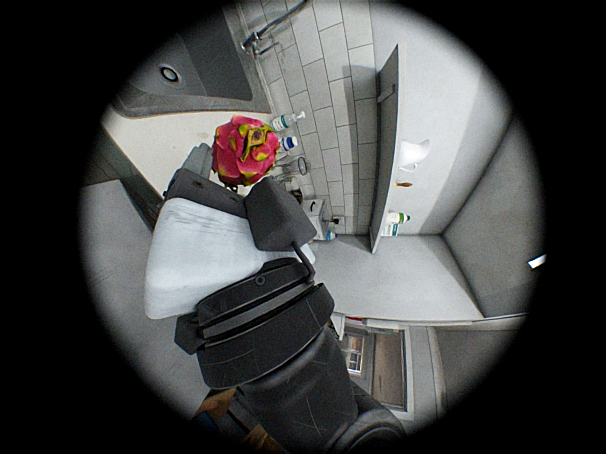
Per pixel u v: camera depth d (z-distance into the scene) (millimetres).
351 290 628
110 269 55
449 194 465
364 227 859
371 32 156
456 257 507
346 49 214
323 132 475
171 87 175
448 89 194
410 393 446
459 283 410
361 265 733
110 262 56
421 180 486
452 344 493
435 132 316
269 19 156
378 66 232
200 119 176
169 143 133
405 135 378
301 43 219
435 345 649
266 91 362
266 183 50
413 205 605
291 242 52
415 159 334
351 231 933
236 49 184
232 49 182
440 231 658
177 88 192
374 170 539
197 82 240
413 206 610
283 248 53
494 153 234
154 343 77
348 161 548
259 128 60
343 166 576
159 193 132
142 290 85
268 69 300
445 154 353
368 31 155
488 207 305
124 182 292
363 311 519
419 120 314
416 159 333
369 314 498
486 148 244
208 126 198
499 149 210
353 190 664
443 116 262
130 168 146
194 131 172
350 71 268
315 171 642
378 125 390
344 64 253
